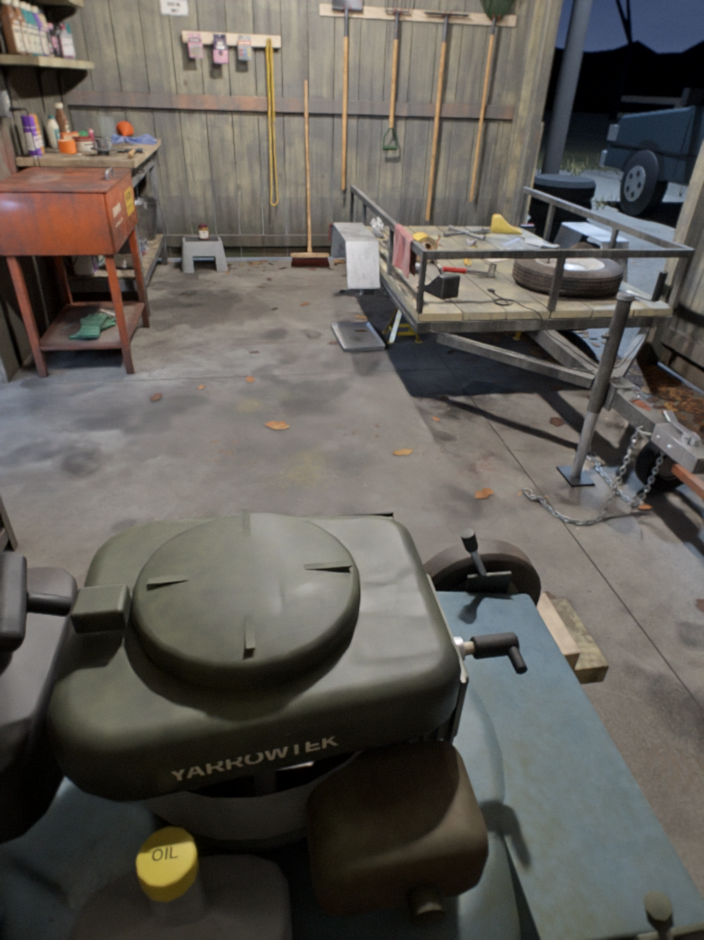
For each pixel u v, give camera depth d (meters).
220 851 0.490
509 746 0.587
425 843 0.380
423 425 2.720
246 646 0.385
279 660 0.385
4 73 3.124
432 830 0.385
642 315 2.720
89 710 0.371
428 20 4.383
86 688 0.384
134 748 0.357
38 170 3.036
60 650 0.453
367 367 3.255
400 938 0.444
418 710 0.400
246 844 0.482
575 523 2.130
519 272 2.888
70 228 2.644
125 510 2.115
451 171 4.992
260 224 4.966
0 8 3.151
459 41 4.502
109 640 0.418
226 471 2.346
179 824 0.424
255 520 0.501
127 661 0.403
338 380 3.099
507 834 0.512
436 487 2.303
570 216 6.216
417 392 3.010
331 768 0.418
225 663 0.380
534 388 3.099
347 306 4.133
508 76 4.683
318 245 5.099
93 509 2.113
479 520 2.136
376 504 2.196
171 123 4.478
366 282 3.119
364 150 4.796
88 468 2.331
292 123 4.610
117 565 0.482
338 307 4.108
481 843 0.385
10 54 2.989
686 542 2.071
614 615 1.769
